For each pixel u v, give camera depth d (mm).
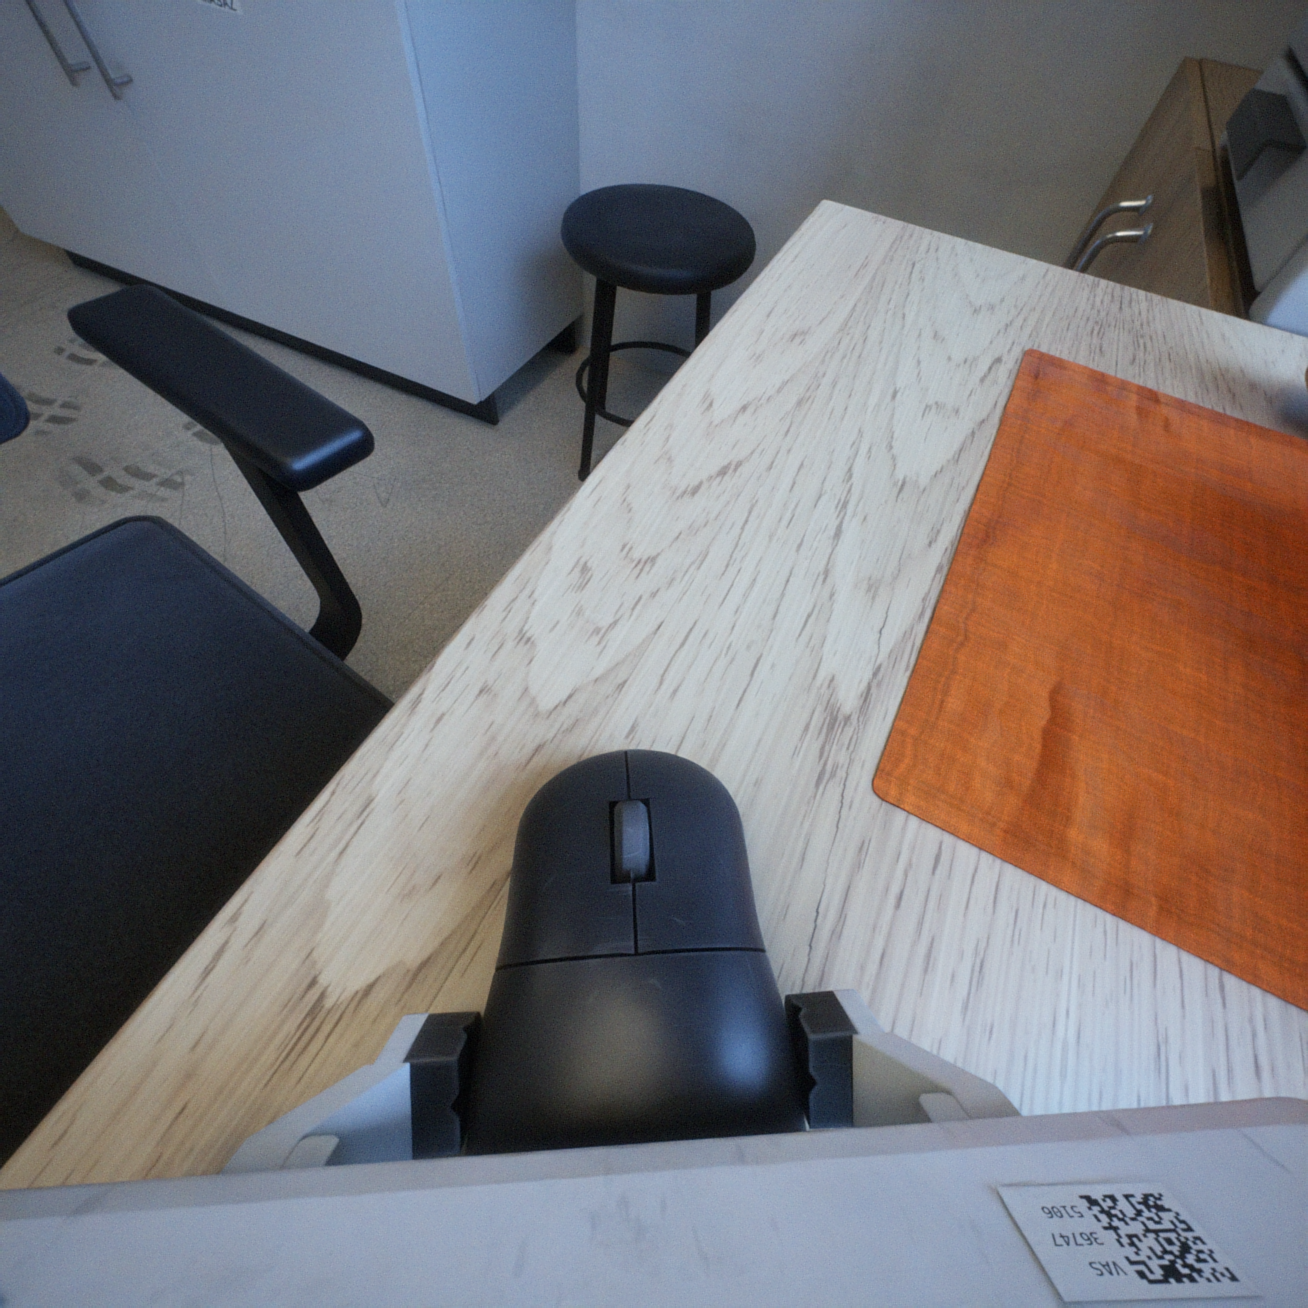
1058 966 155
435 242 1023
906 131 1014
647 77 1104
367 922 146
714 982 111
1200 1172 71
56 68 1074
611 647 195
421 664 1031
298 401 353
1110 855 171
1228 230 496
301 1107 95
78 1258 63
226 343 376
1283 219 395
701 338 1059
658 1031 105
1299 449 291
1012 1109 91
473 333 1173
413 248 1049
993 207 1041
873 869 164
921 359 306
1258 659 216
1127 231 643
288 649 503
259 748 446
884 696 194
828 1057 111
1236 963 158
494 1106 104
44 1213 68
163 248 1309
